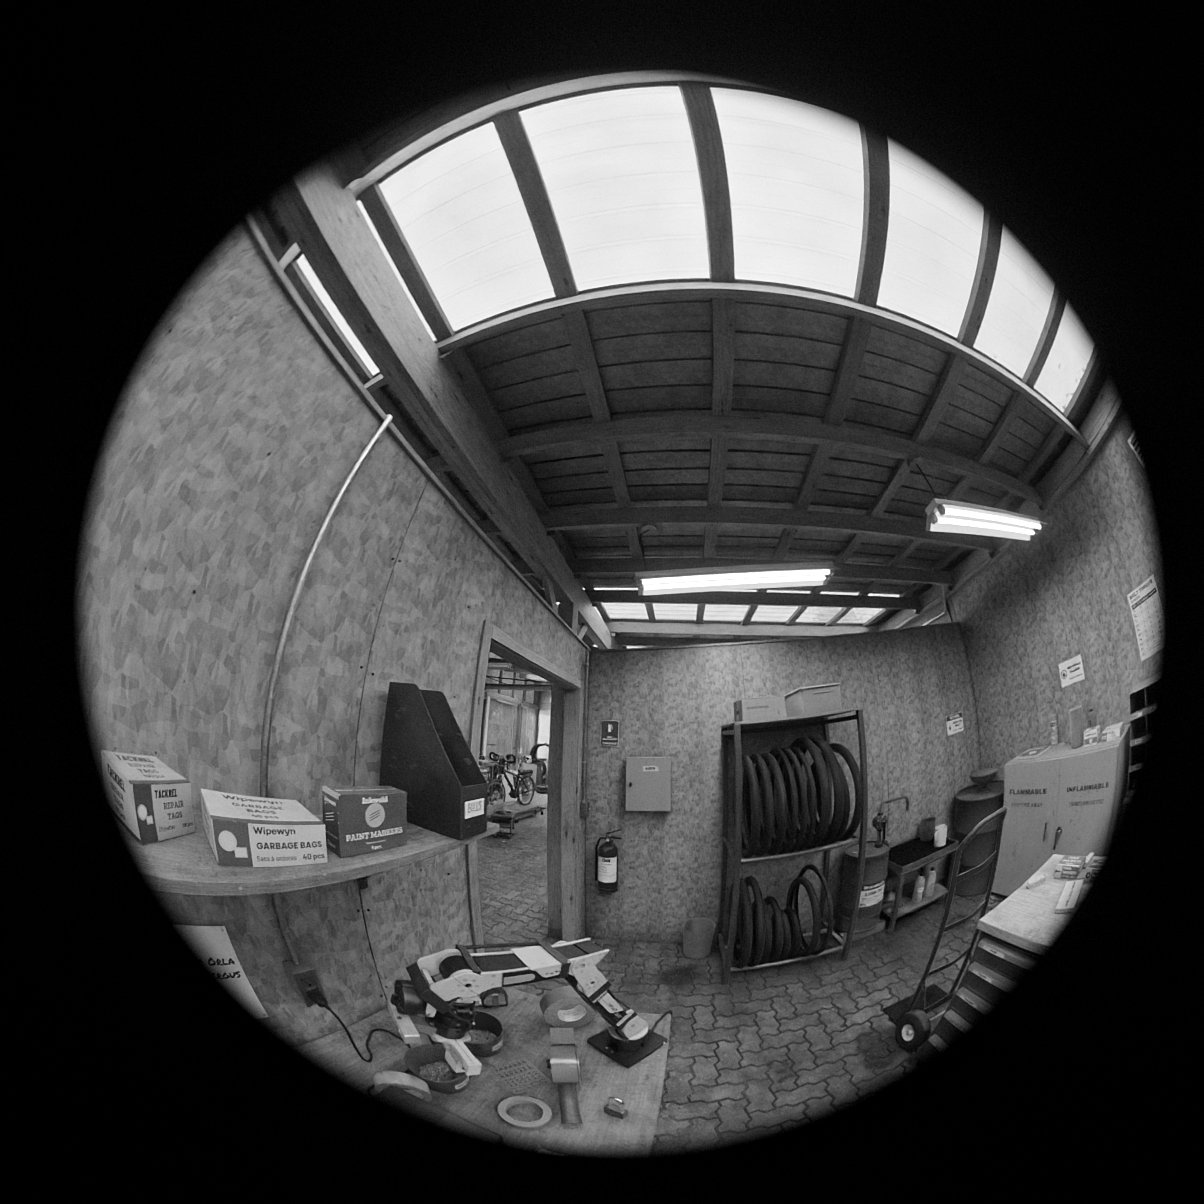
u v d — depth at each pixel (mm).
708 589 1861
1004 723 1243
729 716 2203
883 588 2634
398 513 705
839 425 1191
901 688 1953
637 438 1376
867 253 383
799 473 1605
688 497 1971
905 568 2154
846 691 2071
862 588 2712
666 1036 293
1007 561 1282
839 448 1359
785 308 769
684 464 1710
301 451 383
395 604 702
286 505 374
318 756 415
